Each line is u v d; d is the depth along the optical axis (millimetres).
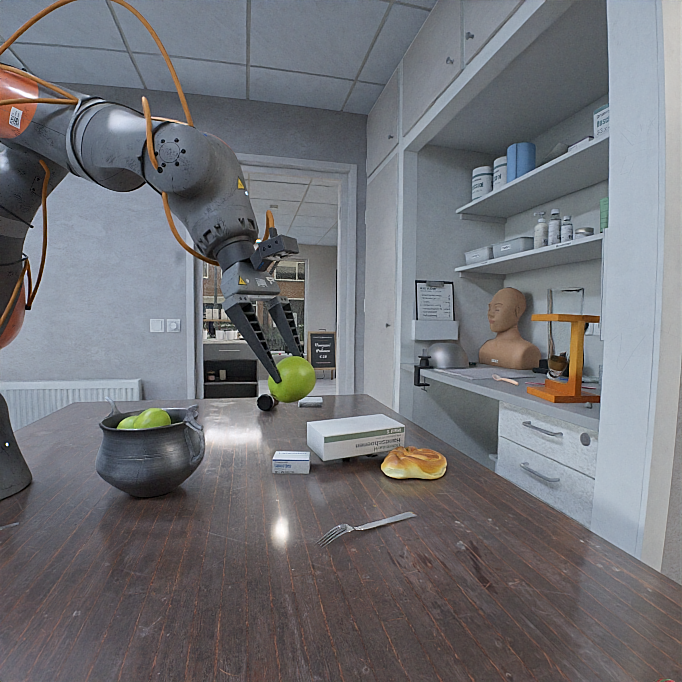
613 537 844
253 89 2358
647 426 775
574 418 966
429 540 632
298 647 413
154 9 1688
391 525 680
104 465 711
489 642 419
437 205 2110
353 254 2681
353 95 2420
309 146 2580
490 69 1344
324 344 7097
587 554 583
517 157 1729
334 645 416
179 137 520
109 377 2387
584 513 975
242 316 528
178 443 751
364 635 431
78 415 1399
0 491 722
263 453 1045
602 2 1063
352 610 471
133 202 2356
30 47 1891
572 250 1449
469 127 1875
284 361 561
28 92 570
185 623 442
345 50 1993
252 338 534
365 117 2654
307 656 401
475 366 1987
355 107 2563
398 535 647
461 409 2220
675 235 744
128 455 706
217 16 1746
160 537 624
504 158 1874
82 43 1890
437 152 2092
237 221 563
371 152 2533
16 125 579
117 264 2358
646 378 778
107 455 715
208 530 652
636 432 798
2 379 2245
